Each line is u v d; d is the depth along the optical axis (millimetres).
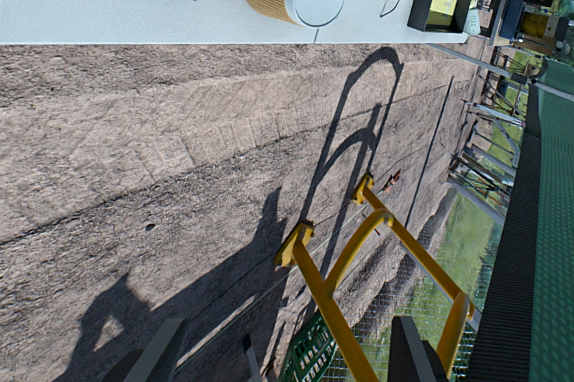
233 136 1057
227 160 1060
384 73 1955
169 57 813
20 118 603
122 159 777
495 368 133
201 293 1108
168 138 864
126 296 873
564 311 172
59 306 738
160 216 901
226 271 1188
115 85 725
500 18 1356
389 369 77
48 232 684
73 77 656
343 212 1943
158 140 842
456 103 4038
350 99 1672
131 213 828
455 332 1136
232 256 1196
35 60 601
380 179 2354
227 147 1047
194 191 979
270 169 1255
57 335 749
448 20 848
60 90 643
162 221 911
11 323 668
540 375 135
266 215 1309
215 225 1086
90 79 682
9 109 587
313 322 1911
